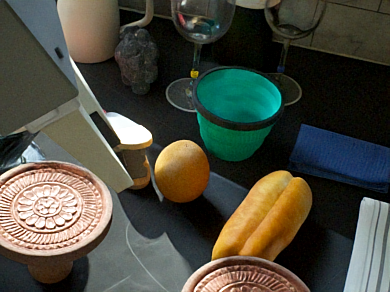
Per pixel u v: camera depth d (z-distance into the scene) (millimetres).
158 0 1070
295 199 777
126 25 992
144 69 924
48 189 693
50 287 725
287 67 1028
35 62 339
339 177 864
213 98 896
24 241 647
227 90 898
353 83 1017
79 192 695
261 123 815
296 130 933
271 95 879
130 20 1073
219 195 837
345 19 1024
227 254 724
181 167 776
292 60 1041
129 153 851
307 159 876
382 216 813
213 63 1017
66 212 676
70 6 936
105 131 468
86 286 730
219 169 868
